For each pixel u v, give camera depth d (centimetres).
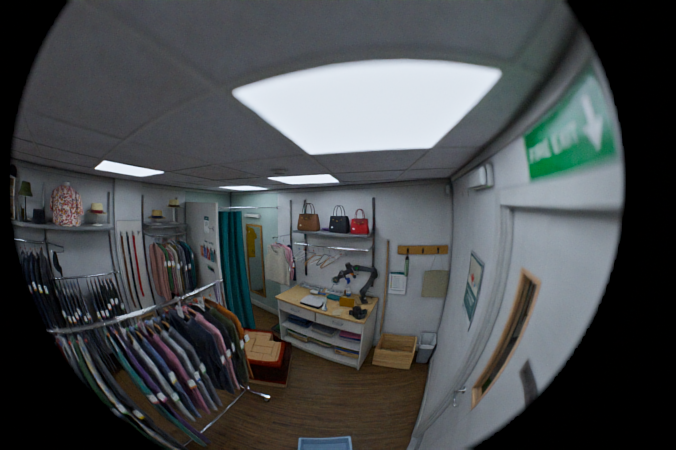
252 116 47.0
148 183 190.7
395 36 20.5
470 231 100.2
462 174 119.7
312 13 17.5
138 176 136.8
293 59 27.0
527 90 20.9
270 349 145.0
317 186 257.3
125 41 12.2
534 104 21.7
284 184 224.8
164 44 17.1
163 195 216.5
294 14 17.5
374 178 180.1
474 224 91.9
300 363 162.0
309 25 19.6
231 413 64.1
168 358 42.3
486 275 60.0
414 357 146.5
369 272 213.2
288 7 16.2
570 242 11.8
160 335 52.7
